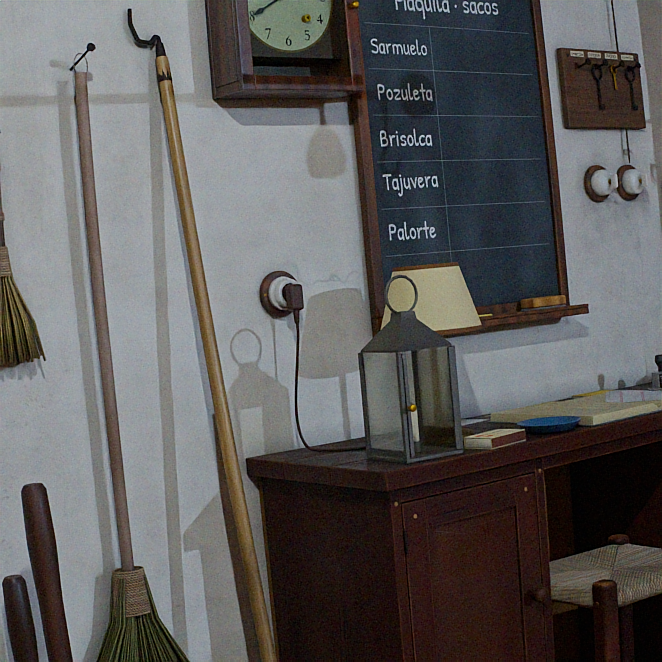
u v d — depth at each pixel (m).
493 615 2.536
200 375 2.651
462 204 3.055
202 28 2.672
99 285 2.460
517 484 2.570
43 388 2.446
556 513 3.218
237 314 2.707
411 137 2.970
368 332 2.905
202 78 2.669
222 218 2.691
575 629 3.254
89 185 2.453
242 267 2.717
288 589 2.670
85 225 2.507
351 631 2.512
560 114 3.283
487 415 3.069
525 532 2.581
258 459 2.668
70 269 2.486
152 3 2.602
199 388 2.648
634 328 3.426
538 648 2.599
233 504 2.499
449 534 2.473
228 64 2.620
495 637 2.539
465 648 2.492
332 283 2.851
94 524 2.500
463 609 2.490
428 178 2.996
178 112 2.634
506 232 3.136
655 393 3.028
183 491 2.619
